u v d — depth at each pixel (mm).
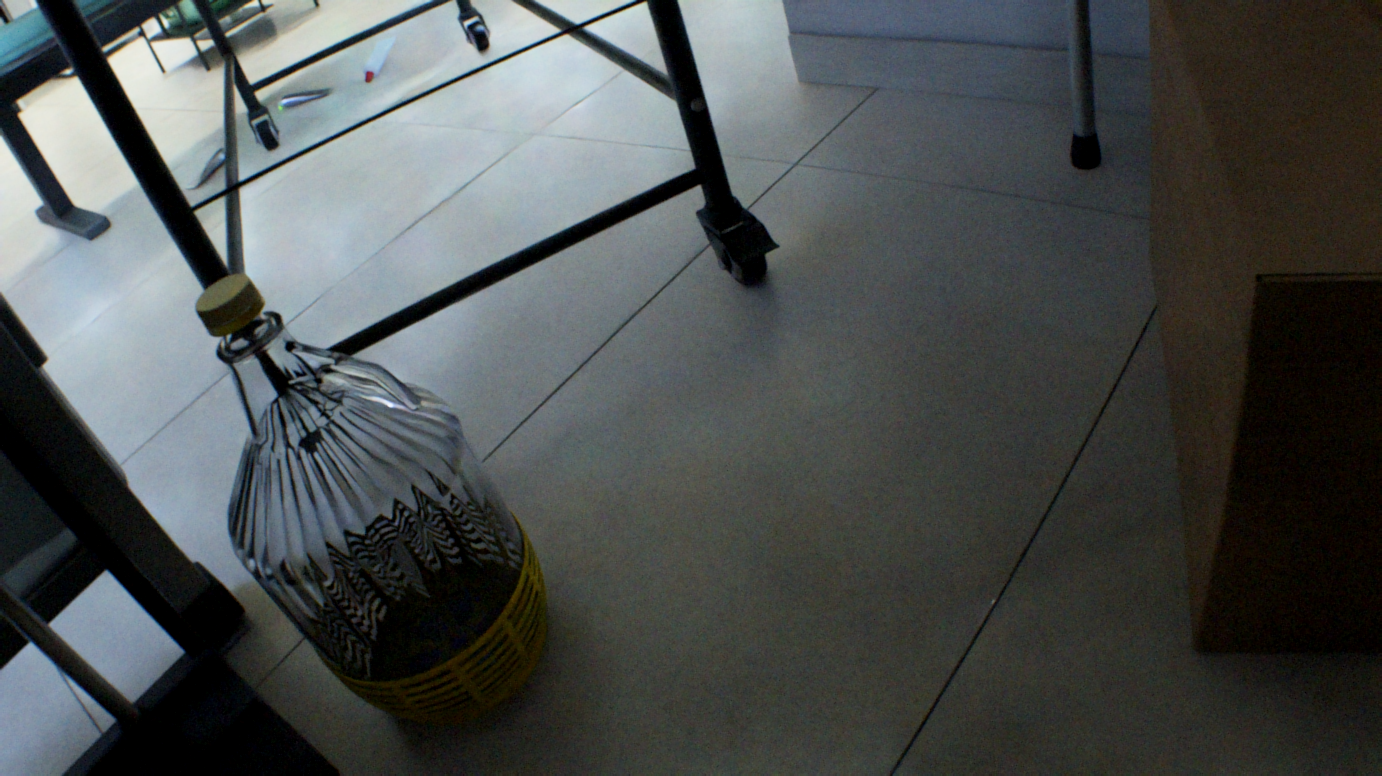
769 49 1536
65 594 717
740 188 1205
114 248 1715
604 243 1187
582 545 815
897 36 1262
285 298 1318
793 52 1378
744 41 1591
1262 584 531
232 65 1659
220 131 2087
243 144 1947
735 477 830
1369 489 461
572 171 1369
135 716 671
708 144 955
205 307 526
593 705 691
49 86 3615
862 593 706
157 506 1022
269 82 1798
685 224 1172
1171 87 651
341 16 2627
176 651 838
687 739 651
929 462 785
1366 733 513
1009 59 1171
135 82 2934
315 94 2027
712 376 940
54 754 772
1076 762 563
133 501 744
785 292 1013
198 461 1067
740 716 654
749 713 655
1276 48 552
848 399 867
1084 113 1008
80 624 901
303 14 2835
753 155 1264
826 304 980
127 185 2012
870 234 1055
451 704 668
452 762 681
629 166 1332
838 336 937
